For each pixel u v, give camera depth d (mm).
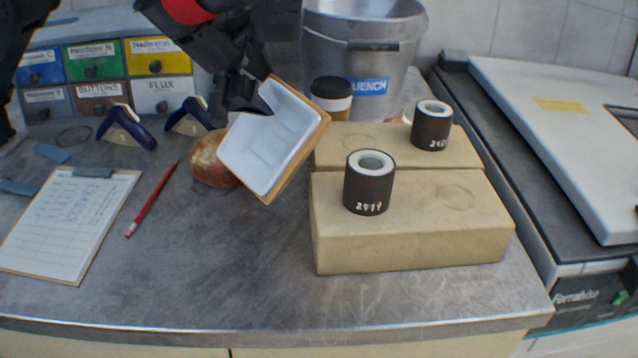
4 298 419
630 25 936
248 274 484
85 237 508
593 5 908
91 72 657
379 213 476
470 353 529
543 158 648
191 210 565
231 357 509
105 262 483
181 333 421
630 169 605
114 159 652
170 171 621
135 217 549
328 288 474
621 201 534
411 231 459
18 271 452
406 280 487
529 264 509
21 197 566
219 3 329
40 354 490
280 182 489
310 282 480
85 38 643
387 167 455
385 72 695
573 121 720
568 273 506
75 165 635
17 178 602
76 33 646
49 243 494
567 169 590
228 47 408
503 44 981
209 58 408
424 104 578
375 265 486
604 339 653
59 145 679
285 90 480
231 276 481
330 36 653
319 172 536
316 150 574
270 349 483
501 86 815
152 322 423
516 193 605
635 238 498
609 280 525
